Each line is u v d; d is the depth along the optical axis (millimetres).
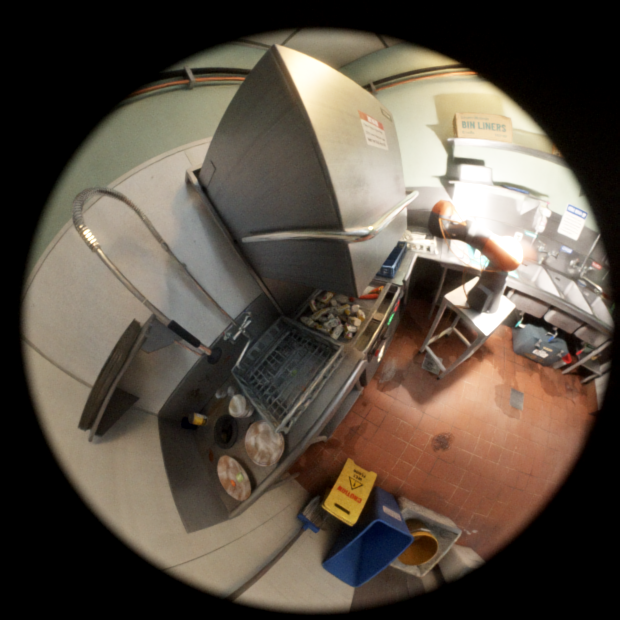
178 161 279
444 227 551
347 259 318
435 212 538
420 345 1407
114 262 264
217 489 390
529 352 643
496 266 401
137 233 305
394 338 1580
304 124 113
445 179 752
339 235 232
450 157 556
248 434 568
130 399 370
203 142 295
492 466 390
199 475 402
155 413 514
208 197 415
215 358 451
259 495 376
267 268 615
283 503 569
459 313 675
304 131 124
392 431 998
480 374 932
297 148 155
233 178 277
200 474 413
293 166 191
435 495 485
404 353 1425
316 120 110
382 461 855
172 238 439
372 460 888
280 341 947
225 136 160
